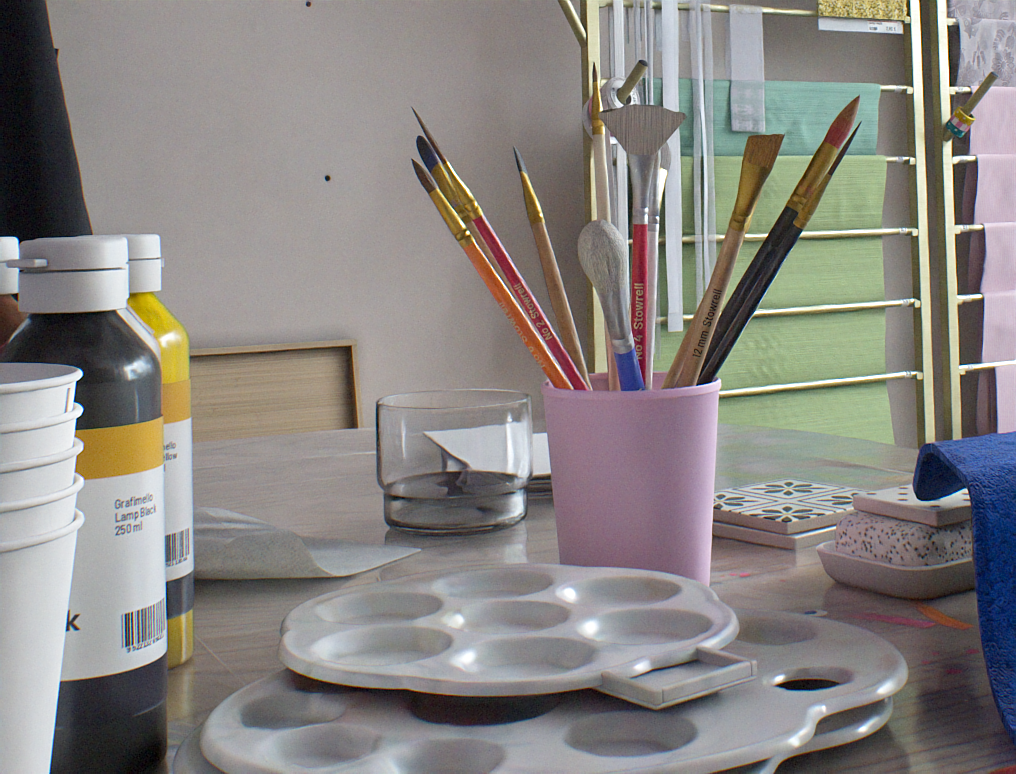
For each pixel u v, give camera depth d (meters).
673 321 2.750
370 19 2.645
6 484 0.391
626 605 0.575
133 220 2.412
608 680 0.465
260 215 2.519
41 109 2.240
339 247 2.586
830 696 0.471
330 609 0.562
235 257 2.493
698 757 0.419
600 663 0.480
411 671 0.475
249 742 0.439
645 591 0.588
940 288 3.107
